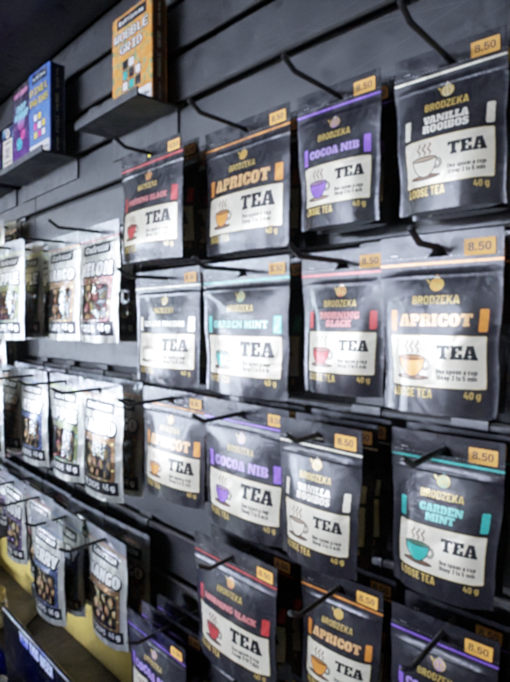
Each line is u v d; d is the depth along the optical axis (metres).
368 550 0.425
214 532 0.576
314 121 0.455
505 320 0.342
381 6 0.458
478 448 0.360
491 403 0.330
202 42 0.659
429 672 0.384
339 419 0.442
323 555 0.417
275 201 0.487
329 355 0.442
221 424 0.554
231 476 0.536
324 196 0.442
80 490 0.923
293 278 0.507
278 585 0.507
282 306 0.480
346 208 0.426
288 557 0.497
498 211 0.379
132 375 0.774
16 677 0.846
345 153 0.426
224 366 0.532
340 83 0.434
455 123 0.360
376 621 0.430
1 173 0.962
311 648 0.472
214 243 0.547
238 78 0.614
